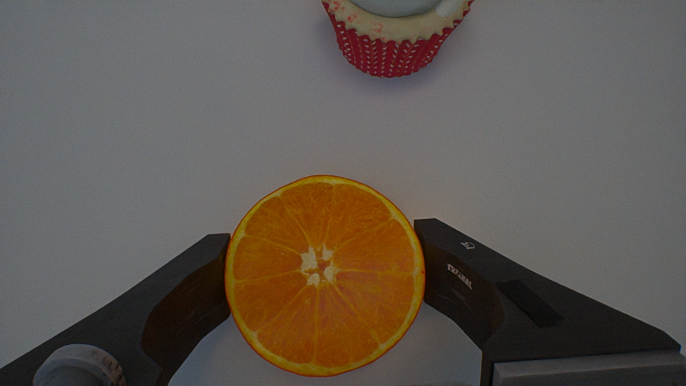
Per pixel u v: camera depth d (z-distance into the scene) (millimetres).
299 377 164
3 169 195
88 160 195
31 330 172
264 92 204
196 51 212
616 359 87
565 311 102
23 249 183
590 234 179
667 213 181
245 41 213
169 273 133
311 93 203
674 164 188
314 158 193
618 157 190
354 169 191
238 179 190
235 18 218
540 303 105
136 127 200
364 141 195
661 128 194
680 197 183
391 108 200
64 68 211
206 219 185
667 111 196
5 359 169
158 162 194
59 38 217
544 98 200
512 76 204
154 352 113
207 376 165
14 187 192
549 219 182
